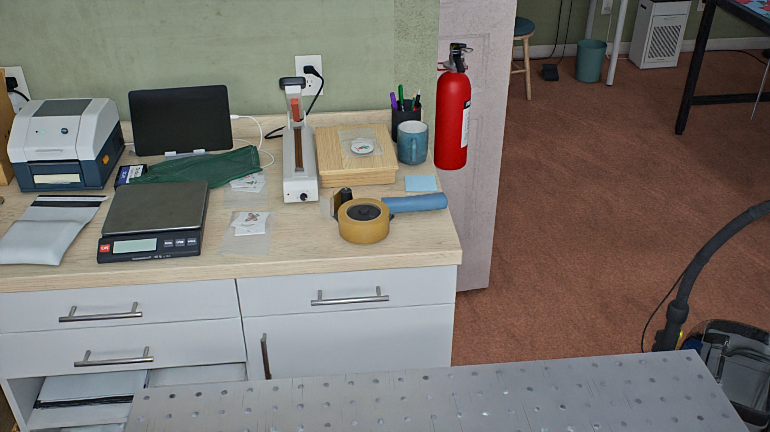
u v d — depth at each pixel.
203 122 1.789
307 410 1.367
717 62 4.893
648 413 1.358
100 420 1.699
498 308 2.697
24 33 1.747
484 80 2.283
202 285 1.482
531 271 2.892
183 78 1.850
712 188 3.449
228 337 1.568
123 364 1.581
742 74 4.704
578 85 4.555
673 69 4.785
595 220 3.212
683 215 3.245
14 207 1.624
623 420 1.343
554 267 2.915
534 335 2.569
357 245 1.490
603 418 1.348
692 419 1.345
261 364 1.622
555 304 2.716
